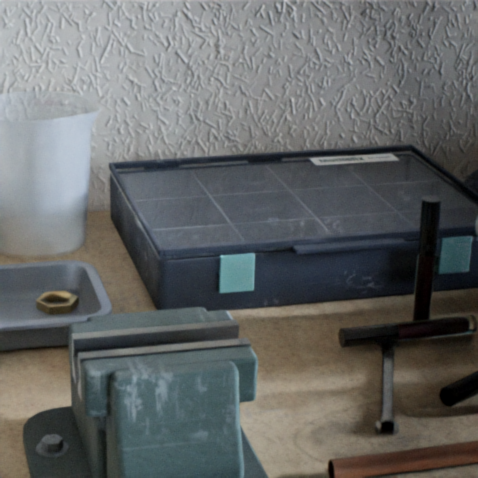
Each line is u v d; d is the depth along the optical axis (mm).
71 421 868
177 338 740
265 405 904
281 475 813
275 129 1341
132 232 1156
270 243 1043
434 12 1311
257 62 1309
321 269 1058
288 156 1280
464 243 1057
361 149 1287
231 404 692
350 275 1064
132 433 688
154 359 703
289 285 1060
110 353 712
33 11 1260
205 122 1328
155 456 688
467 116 1363
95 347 735
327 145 1355
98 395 697
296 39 1305
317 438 856
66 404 919
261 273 1052
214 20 1286
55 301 1086
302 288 1063
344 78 1328
